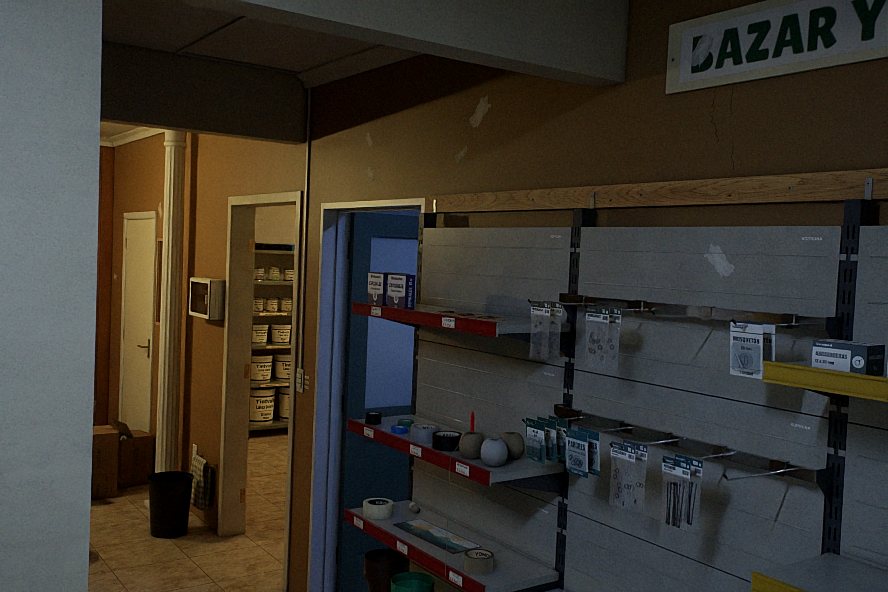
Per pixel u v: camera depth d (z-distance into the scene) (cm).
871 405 193.5
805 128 216.9
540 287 285.3
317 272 440.2
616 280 257.2
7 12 169.9
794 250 209.3
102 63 394.1
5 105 170.6
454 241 325.9
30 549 178.2
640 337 249.3
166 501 537.8
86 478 183.5
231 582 474.1
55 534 180.7
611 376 259.9
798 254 208.4
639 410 249.4
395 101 378.8
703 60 241.3
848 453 197.8
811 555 205.2
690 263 234.8
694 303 233.6
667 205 250.1
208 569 491.7
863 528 194.9
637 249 250.5
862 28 204.0
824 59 211.7
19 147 172.4
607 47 262.1
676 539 238.1
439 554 288.4
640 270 249.5
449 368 327.9
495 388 304.6
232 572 488.6
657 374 244.0
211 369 565.8
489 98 323.3
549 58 249.3
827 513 202.2
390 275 312.6
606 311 230.1
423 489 341.9
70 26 176.4
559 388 277.3
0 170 170.7
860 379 164.6
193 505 591.6
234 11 205.4
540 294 285.3
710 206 240.3
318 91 440.8
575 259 272.2
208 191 573.4
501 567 278.7
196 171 593.2
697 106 244.3
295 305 458.5
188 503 548.9
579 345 269.9
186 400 606.2
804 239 207.2
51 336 177.8
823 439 202.8
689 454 234.6
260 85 437.4
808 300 206.2
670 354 240.2
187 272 607.1
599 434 262.5
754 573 182.8
